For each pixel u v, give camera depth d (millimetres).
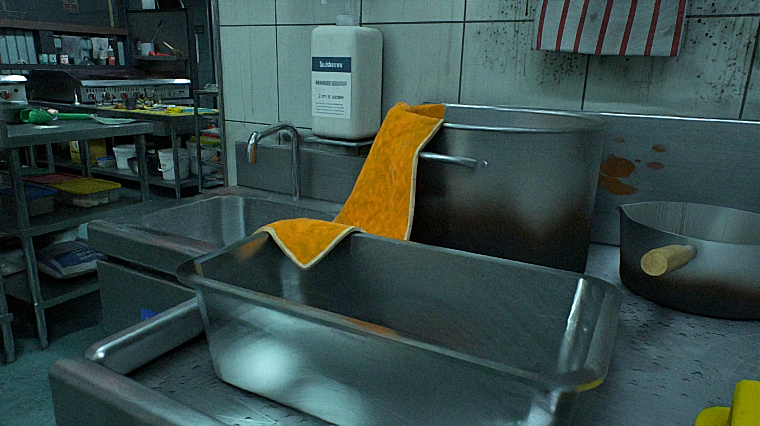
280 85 1096
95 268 2314
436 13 896
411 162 569
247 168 1165
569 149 576
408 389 347
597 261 749
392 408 359
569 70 810
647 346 524
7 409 1770
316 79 916
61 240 2585
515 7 829
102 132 2163
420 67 932
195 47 5732
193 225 1048
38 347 2143
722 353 515
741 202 721
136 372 461
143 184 2403
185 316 497
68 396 400
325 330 365
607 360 308
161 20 5673
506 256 596
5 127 1857
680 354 511
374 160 634
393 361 345
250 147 938
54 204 2335
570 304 432
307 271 551
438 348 316
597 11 717
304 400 401
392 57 955
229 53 1146
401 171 583
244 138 1180
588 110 803
